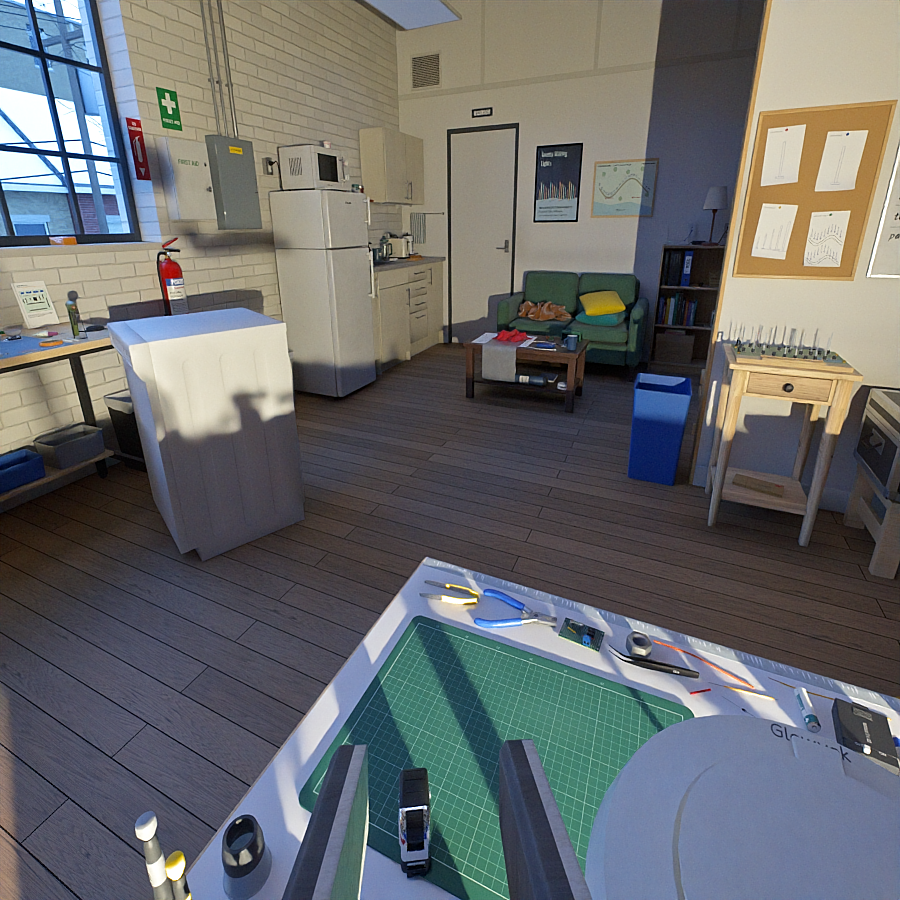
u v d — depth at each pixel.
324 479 2.938
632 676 0.646
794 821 0.183
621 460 3.136
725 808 0.187
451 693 0.621
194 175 3.285
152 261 3.220
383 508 2.633
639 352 4.528
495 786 0.518
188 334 2.012
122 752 1.424
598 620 0.737
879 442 2.113
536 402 4.162
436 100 5.470
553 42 4.828
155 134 3.138
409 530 2.441
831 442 2.123
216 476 2.183
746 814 0.185
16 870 1.165
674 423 2.706
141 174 3.084
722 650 0.683
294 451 2.414
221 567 2.190
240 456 2.239
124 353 2.018
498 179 5.435
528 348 3.927
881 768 0.212
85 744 1.447
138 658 1.733
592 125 4.888
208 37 3.392
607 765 0.537
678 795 0.198
